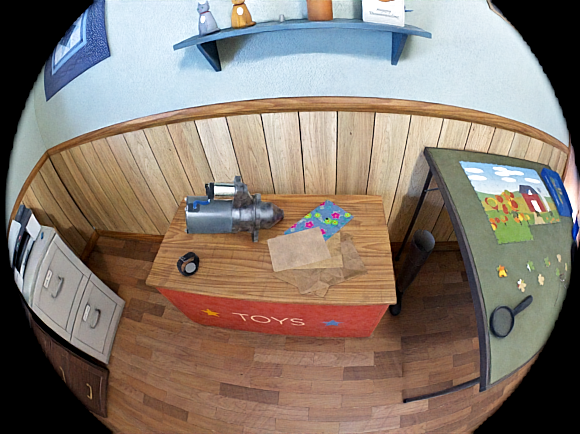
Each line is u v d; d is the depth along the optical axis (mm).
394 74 736
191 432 784
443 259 1339
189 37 689
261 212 897
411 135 897
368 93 804
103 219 1540
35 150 938
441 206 1144
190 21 643
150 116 924
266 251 908
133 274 1449
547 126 655
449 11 506
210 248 935
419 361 972
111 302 1160
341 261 848
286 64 761
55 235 786
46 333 536
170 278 853
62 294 783
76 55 637
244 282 829
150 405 864
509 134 782
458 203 673
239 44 714
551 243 498
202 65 771
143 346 1113
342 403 894
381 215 971
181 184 1210
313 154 1020
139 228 1549
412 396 853
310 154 1021
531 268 471
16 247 544
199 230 834
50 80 682
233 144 1018
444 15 526
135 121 939
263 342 1140
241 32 562
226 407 905
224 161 1086
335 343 1107
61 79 706
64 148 1052
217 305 917
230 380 1006
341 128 920
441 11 518
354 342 1098
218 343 1143
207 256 911
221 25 662
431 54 651
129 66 752
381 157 991
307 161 1048
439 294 1196
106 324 1077
